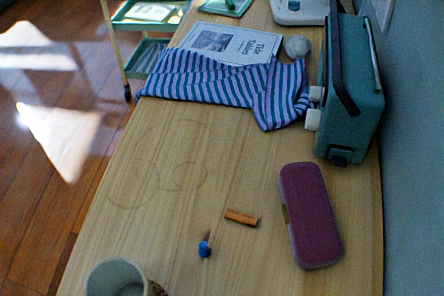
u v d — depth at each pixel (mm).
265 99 629
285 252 461
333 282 427
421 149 382
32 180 1302
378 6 603
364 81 463
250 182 537
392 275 401
